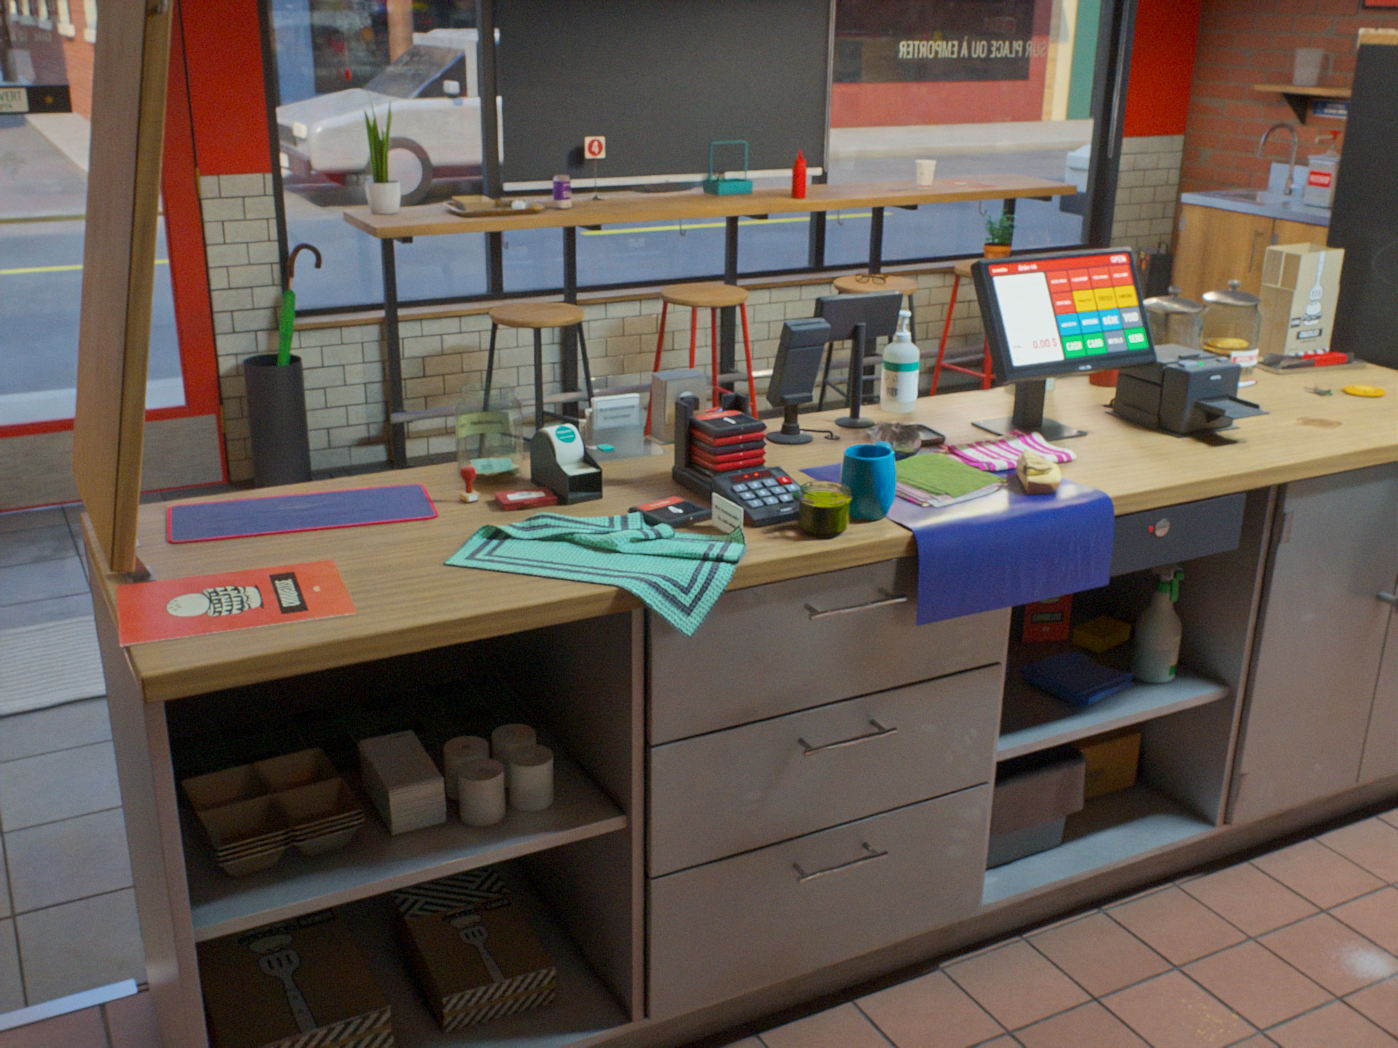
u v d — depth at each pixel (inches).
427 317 212.41
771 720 89.70
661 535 86.59
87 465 85.25
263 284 200.74
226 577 81.16
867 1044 98.49
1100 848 112.98
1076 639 119.33
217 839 82.71
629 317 228.99
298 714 100.14
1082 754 110.69
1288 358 129.10
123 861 117.88
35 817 123.93
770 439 107.43
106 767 132.01
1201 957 108.07
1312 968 106.83
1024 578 94.02
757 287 237.15
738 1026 100.01
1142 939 109.88
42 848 119.51
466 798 86.83
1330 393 122.23
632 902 90.05
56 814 124.42
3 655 153.21
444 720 99.59
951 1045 98.47
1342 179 133.75
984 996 103.36
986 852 104.06
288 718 99.57
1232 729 113.05
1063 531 94.60
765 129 232.69
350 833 84.21
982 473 99.32
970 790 100.16
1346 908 113.97
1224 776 114.51
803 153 237.36
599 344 227.95
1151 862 116.18
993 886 107.96
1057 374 103.45
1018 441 106.57
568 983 96.75
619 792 89.13
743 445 94.82
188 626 74.87
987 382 233.30
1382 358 132.89
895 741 95.27
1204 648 114.26
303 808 85.82
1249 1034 99.98
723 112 228.32
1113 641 118.84
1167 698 110.48
